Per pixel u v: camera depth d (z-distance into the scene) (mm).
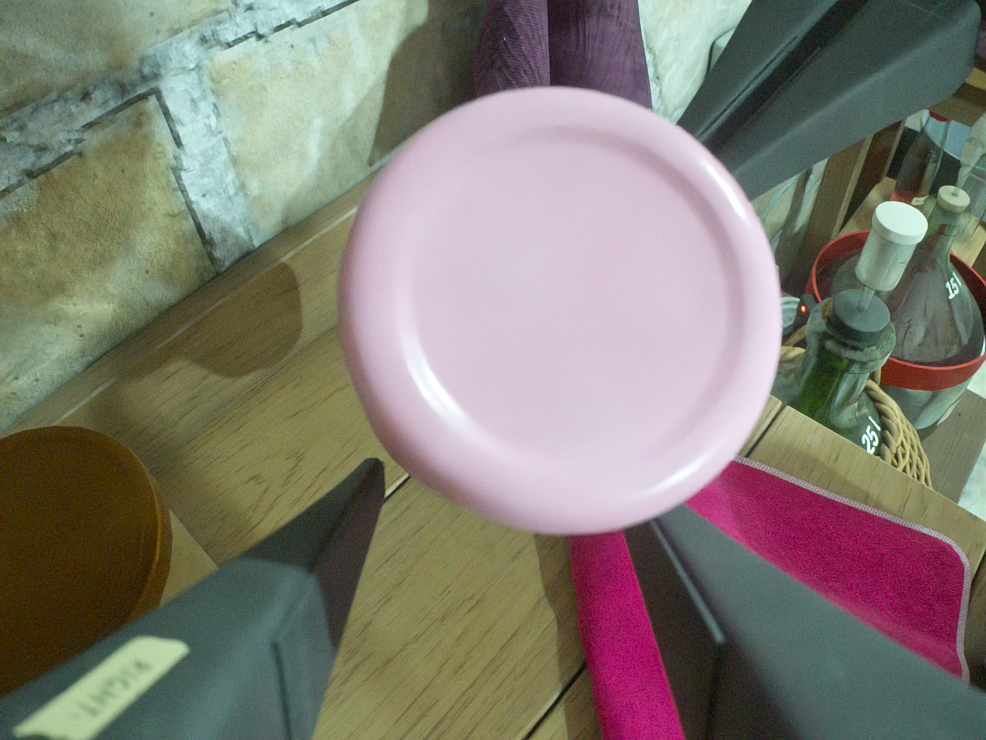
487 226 100
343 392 419
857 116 198
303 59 363
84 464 274
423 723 298
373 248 96
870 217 1357
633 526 145
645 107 482
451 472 94
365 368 94
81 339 340
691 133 209
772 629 87
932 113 1208
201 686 74
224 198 368
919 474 716
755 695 76
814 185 1389
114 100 299
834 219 1234
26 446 280
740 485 364
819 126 196
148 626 86
